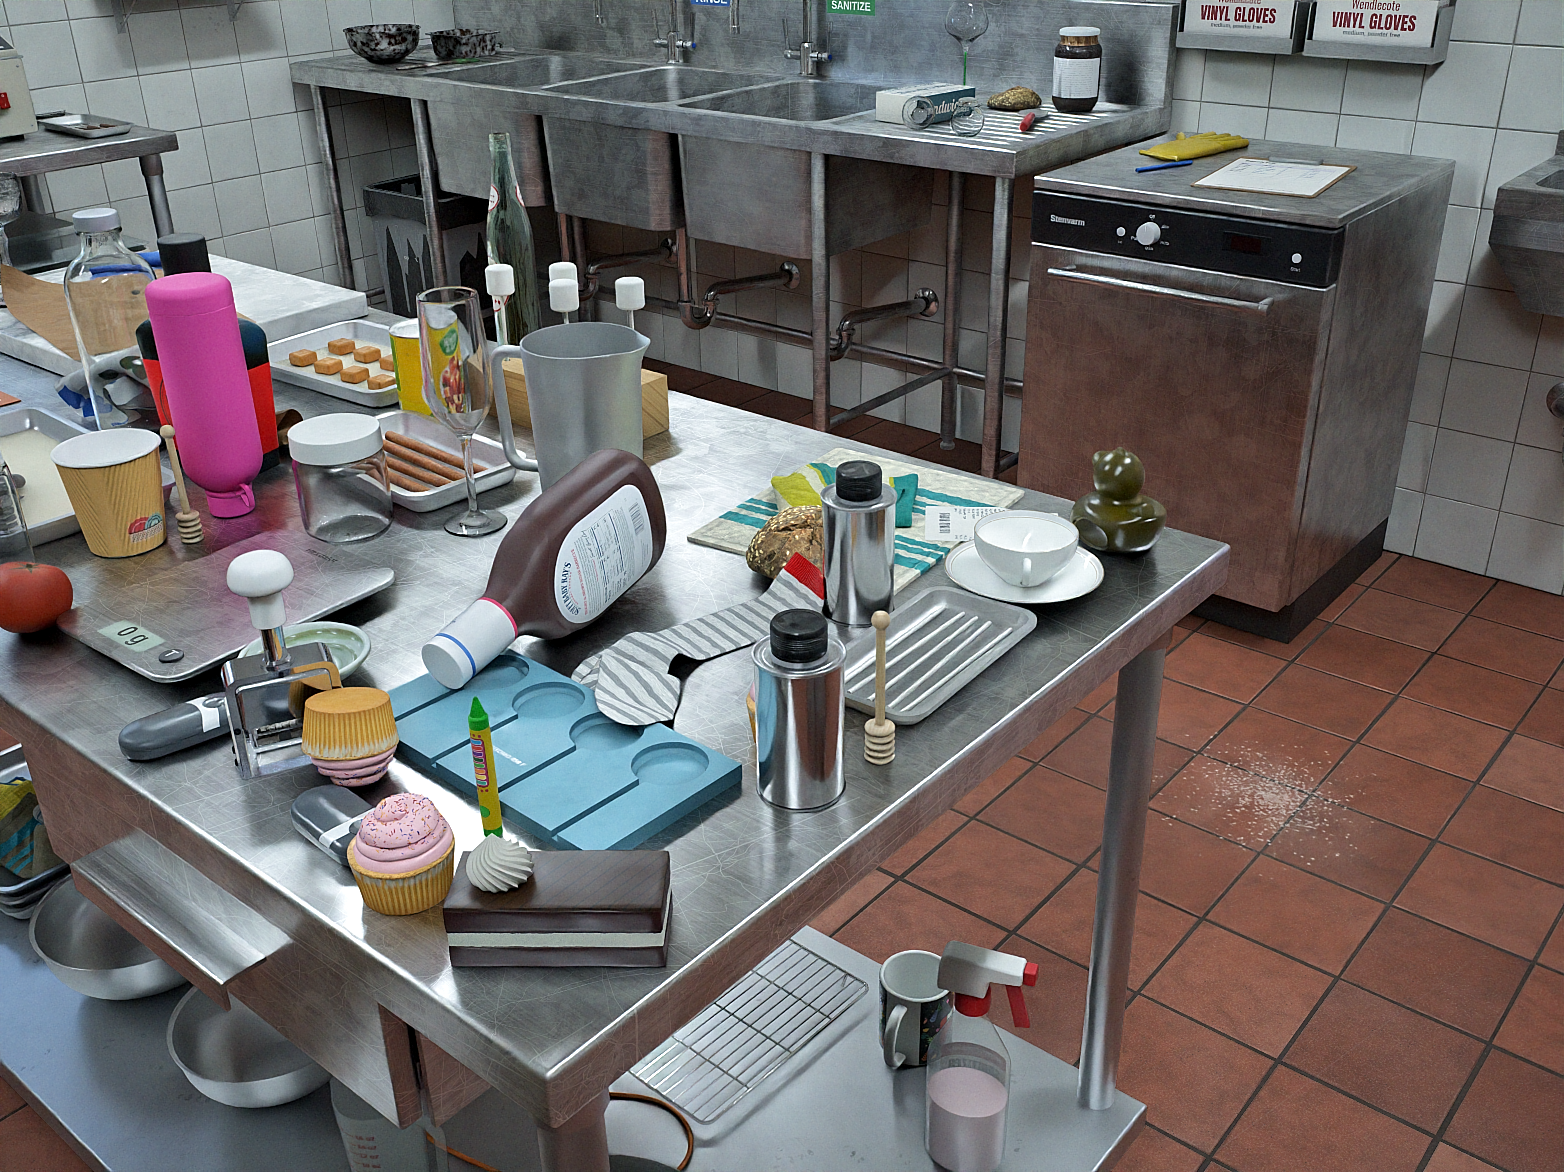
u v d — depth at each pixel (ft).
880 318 12.469
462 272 14.293
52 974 5.816
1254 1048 6.455
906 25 11.736
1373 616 9.973
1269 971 6.887
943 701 3.375
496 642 3.483
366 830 2.775
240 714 3.170
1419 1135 6.004
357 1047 3.009
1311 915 7.233
